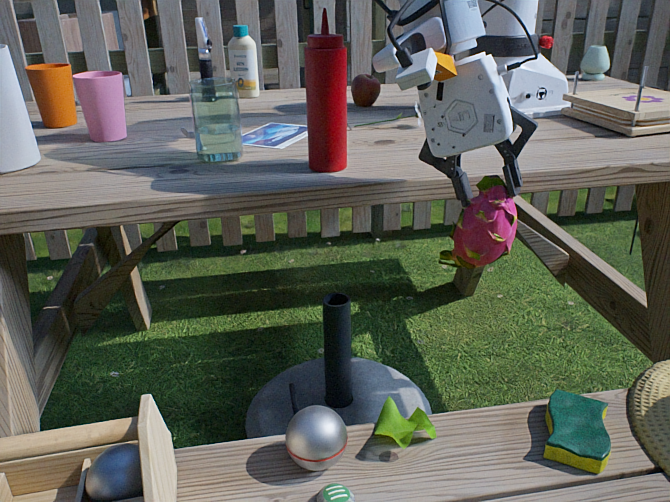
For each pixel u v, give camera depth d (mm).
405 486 666
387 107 1187
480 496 656
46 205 713
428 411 1367
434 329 1746
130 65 1881
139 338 1732
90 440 527
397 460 702
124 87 3000
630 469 683
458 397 1467
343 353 1276
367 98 1176
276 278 2057
